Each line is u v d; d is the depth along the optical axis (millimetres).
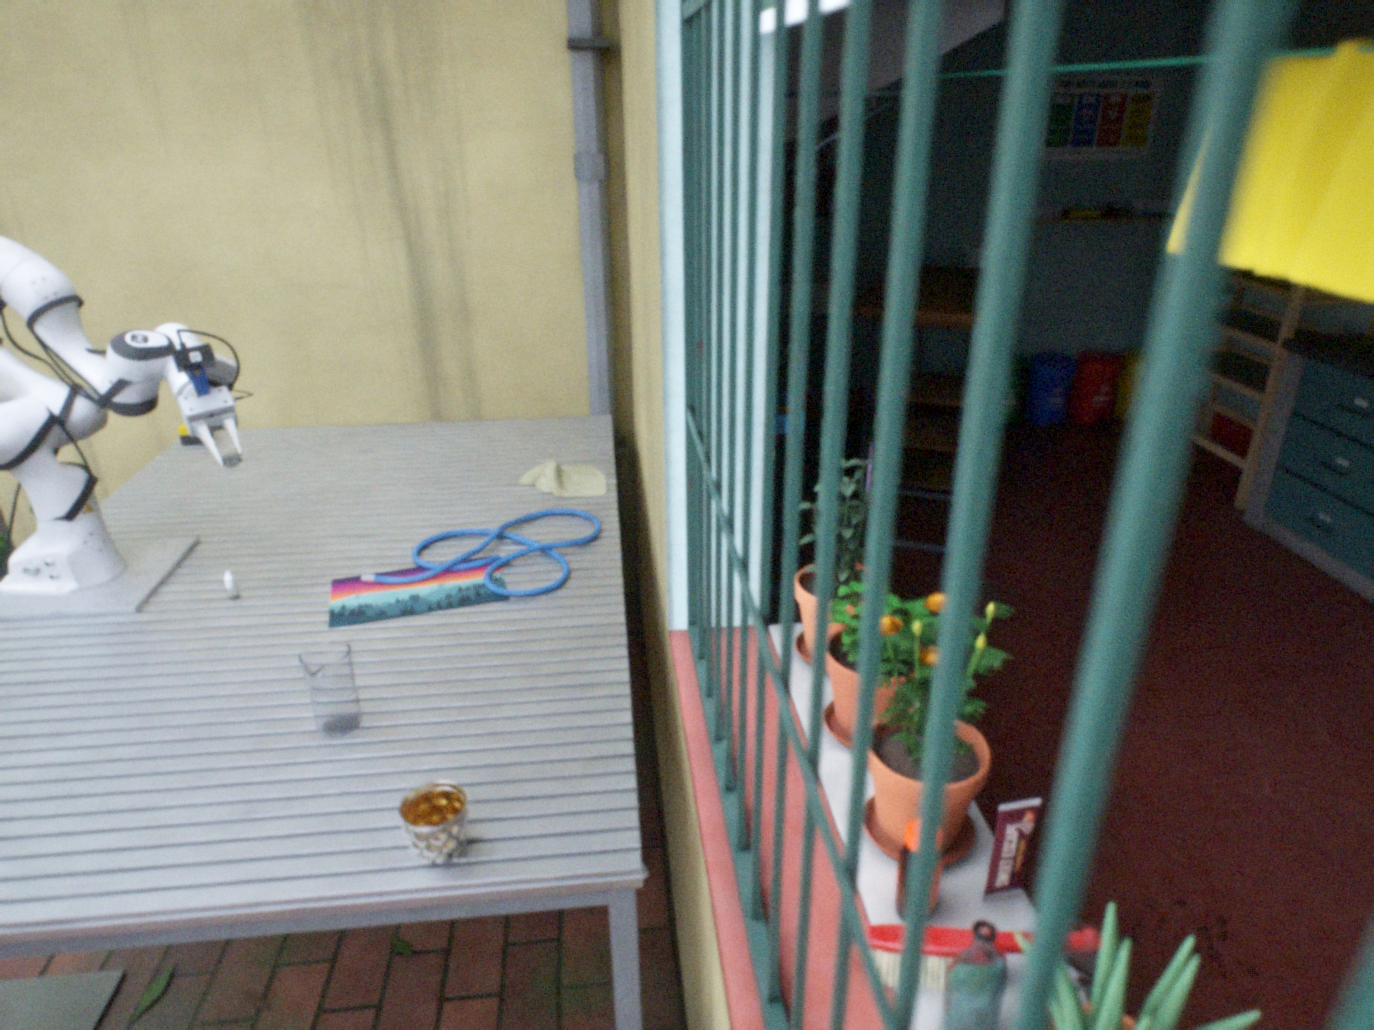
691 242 1485
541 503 2270
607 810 1298
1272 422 3795
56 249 2721
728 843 1291
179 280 2796
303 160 2696
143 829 1273
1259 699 2836
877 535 530
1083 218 4844
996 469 4593
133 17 2501
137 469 3026
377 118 2671
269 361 2927
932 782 458
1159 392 253
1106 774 308
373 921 1192
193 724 1479
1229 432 4814
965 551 403
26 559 1835
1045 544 3823
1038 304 5151
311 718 1486
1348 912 2097
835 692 1478
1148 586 278
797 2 1049
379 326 2920
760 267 1539
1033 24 317
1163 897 2139
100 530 1876
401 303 2898
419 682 1582
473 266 2875
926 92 432
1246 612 3312
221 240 2762
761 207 1498
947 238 4937
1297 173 712
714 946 1178
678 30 1377
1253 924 2068
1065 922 337
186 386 1765
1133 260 5105
